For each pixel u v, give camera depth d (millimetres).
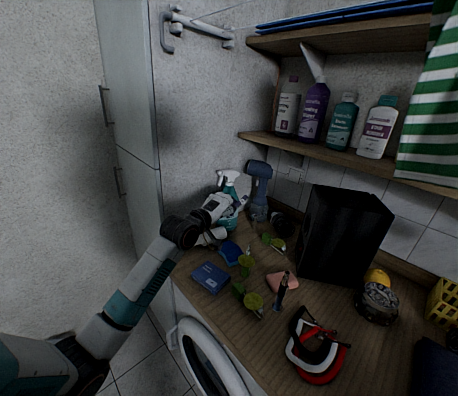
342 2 616
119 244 1081
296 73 790
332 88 712
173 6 457
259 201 907
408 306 582
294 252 773
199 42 558
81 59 694
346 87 679
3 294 784
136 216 925
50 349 263
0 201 681
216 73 635
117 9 527
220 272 628
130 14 481
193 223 459
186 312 829
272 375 411
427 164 248
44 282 881
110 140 864
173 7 457
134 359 1127
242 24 629
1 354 179
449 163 216
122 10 507
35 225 782
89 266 1006
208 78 622
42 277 867
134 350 1169
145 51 478
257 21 663
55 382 239
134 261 1192
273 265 703
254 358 438
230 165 845
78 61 691
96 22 672
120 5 508
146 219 821
